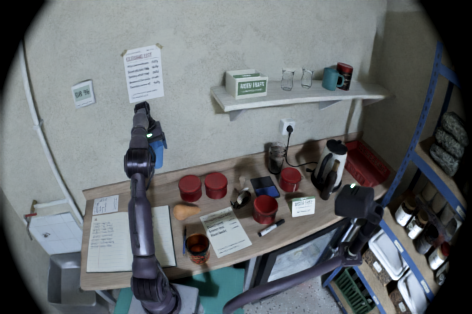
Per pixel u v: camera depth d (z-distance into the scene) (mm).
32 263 816
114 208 943
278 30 852
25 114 602
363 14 904
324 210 980
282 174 1067
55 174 770
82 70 653
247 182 1121
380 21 959
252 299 372
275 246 844
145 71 769
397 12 839
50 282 916
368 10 894
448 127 533
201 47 797
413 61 874
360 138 1491
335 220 943
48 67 567
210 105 961
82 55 620
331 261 409
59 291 984
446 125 548
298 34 890
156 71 786
